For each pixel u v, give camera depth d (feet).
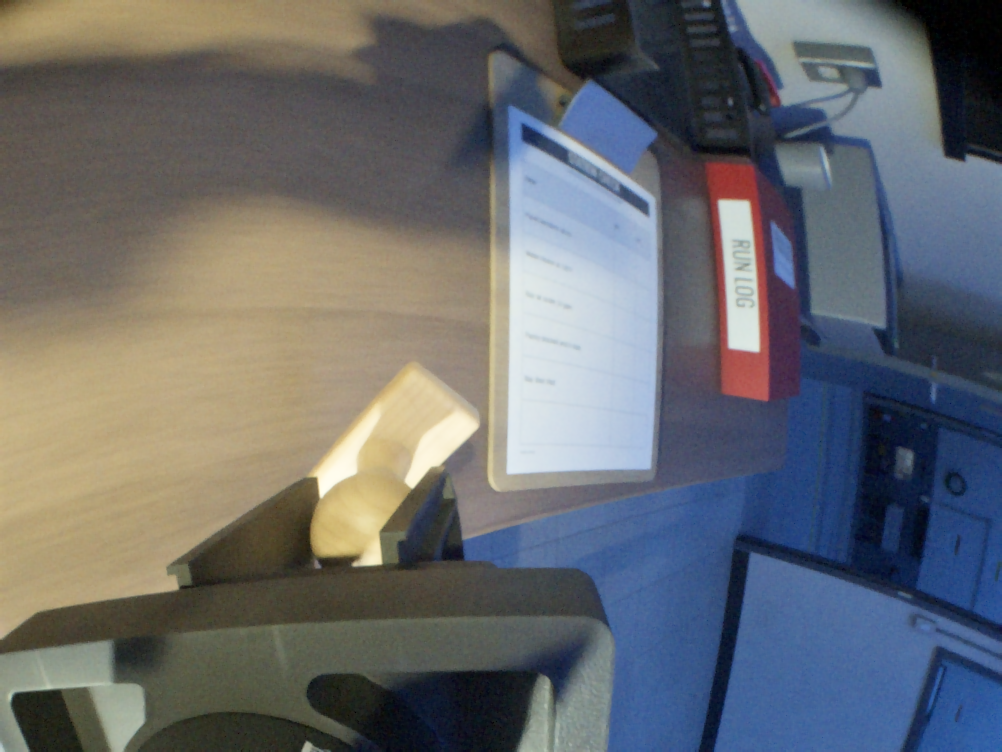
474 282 0.865
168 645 0.250
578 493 1.329
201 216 0.511
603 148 0.860
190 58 0.330
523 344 0.997
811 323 2.664
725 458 1.948
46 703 0.312
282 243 0.608
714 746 11.857
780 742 10.718
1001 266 2.128
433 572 0.277
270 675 0.253
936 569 23.563
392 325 0.799
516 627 0.230
